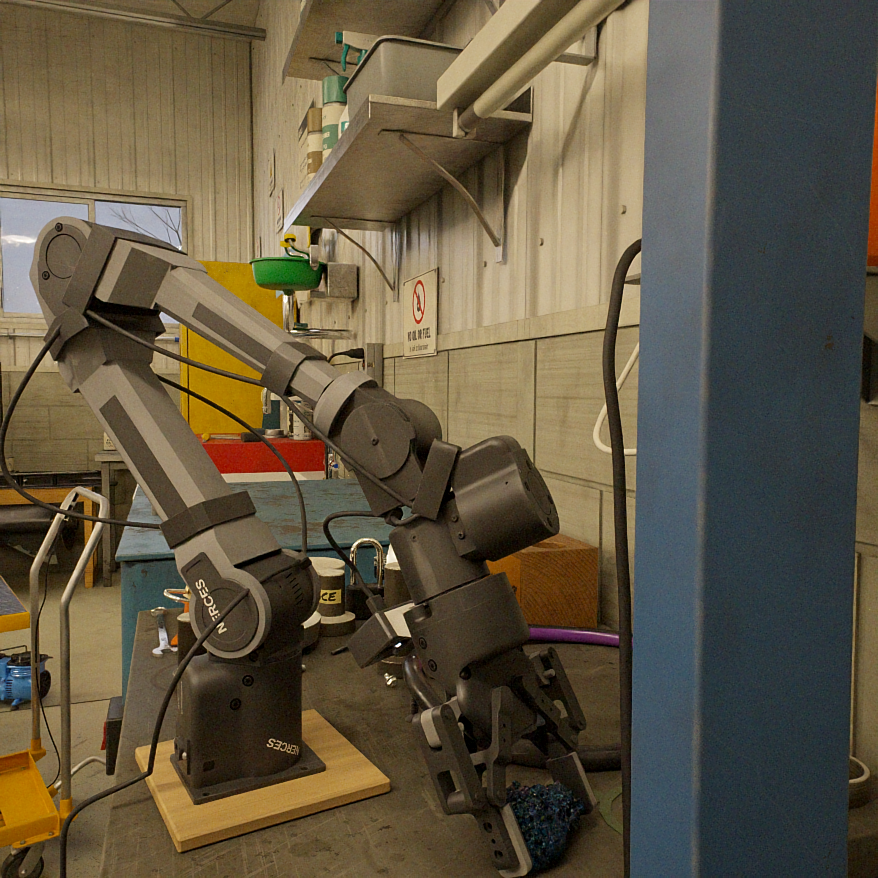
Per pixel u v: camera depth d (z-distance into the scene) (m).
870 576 0.640
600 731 0.689
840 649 0.351
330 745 0.637
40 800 2.038
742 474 0.330
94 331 0.596
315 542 1.190
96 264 0.579
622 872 0.492
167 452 0.595
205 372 3.299
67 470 4.930
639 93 0.952
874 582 0.637
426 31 1.693
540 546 1.012
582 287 1.082
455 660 0.501
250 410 3.366
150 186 4.986
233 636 0.561
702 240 0.321
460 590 0.507
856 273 0.341
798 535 0.340
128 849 0.515
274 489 1.801
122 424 0.602
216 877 0.486
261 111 4.612
